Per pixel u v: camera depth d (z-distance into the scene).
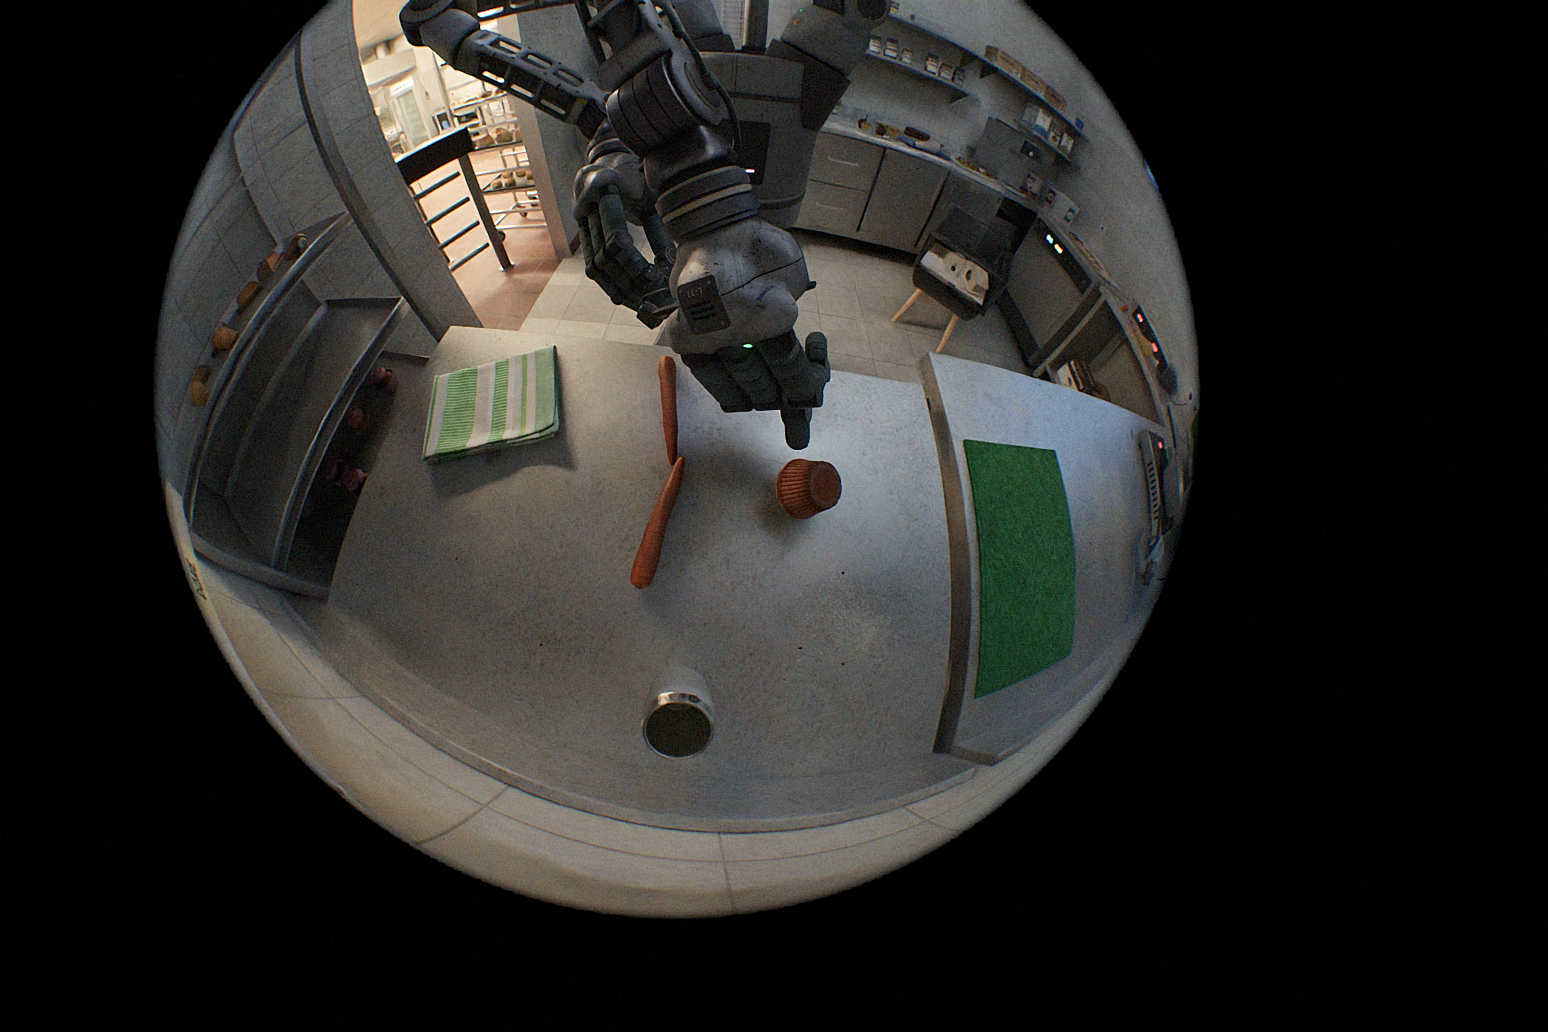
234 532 0.232
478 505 0.407
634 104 0.198
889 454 0.437
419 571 0.349
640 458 0.446
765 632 0.323
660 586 0.357
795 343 0.245
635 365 0.531
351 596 0.311
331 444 0.618
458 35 0.275
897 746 0.215
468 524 0.391
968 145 1.613
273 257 0.334
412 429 0.471
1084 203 1.104
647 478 0.431
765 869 0.069
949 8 0.741
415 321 1.007
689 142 0.212
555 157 1.668
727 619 0.334
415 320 1.006
